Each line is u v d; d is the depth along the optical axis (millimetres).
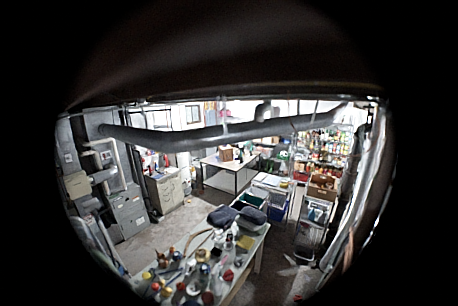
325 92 1014
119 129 1518
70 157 1623
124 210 2299
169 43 130
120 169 2245
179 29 119
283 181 2568
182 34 119
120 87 1121
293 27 98
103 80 261
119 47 191
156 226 2727
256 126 1243
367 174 1187
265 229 1561
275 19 89
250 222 1505
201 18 104
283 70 436
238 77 527
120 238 2322
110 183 2274
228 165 3361
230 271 1118
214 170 4499
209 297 868
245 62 497
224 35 116
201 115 4615
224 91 1042
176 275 1098
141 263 1982
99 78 272
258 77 486
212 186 3673
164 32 131
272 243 2333
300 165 3765
